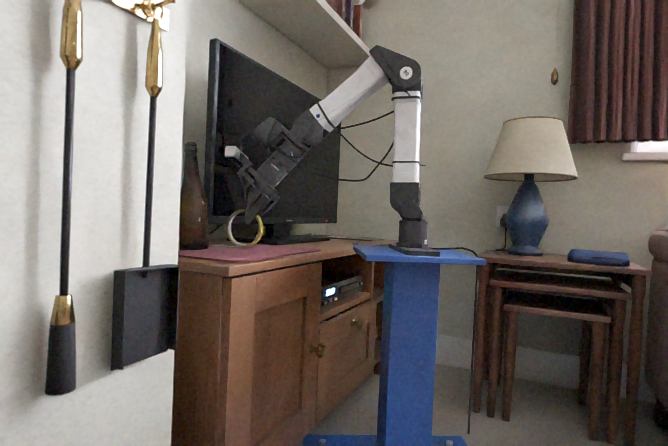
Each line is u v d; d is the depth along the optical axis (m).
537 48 1.664
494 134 1.728
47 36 0.454
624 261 1.212
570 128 1.583
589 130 1.505
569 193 1.619
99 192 0.518
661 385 1.181
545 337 1.653
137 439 0.589
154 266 0.571
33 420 0.461
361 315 1.269
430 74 1.833
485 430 1.248
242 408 0.745
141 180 0.573
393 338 0.894
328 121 0.950
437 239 1.822
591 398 1.218
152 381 0.608
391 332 0.893
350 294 1.295
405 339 0.896
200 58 1.217
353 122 1.979
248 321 0.748
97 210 0.517
